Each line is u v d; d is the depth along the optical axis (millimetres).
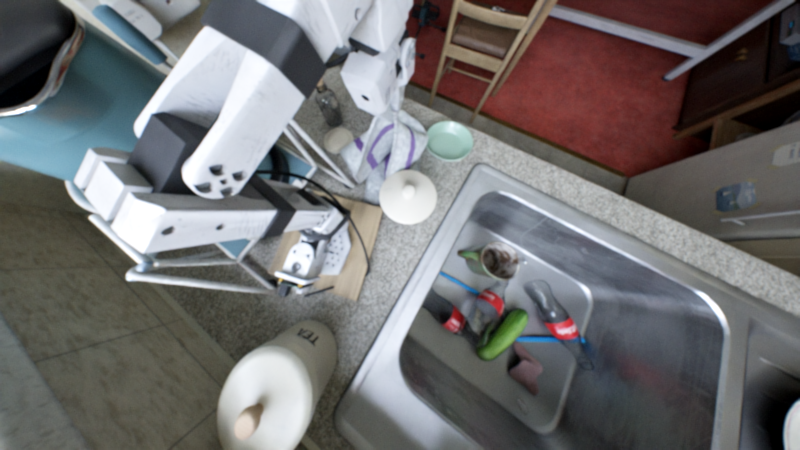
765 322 264
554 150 1336
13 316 190
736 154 806
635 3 1792
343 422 249
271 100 81
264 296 305
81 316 222
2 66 107
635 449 275
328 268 287
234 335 290
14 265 227
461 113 1474
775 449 229
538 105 1467
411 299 293
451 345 414
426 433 243
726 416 236
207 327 295
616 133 1359
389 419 249
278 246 330
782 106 1033
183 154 76
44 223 297
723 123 1127
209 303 306
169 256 333
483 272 388
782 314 265
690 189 883
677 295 303
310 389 186
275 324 292
